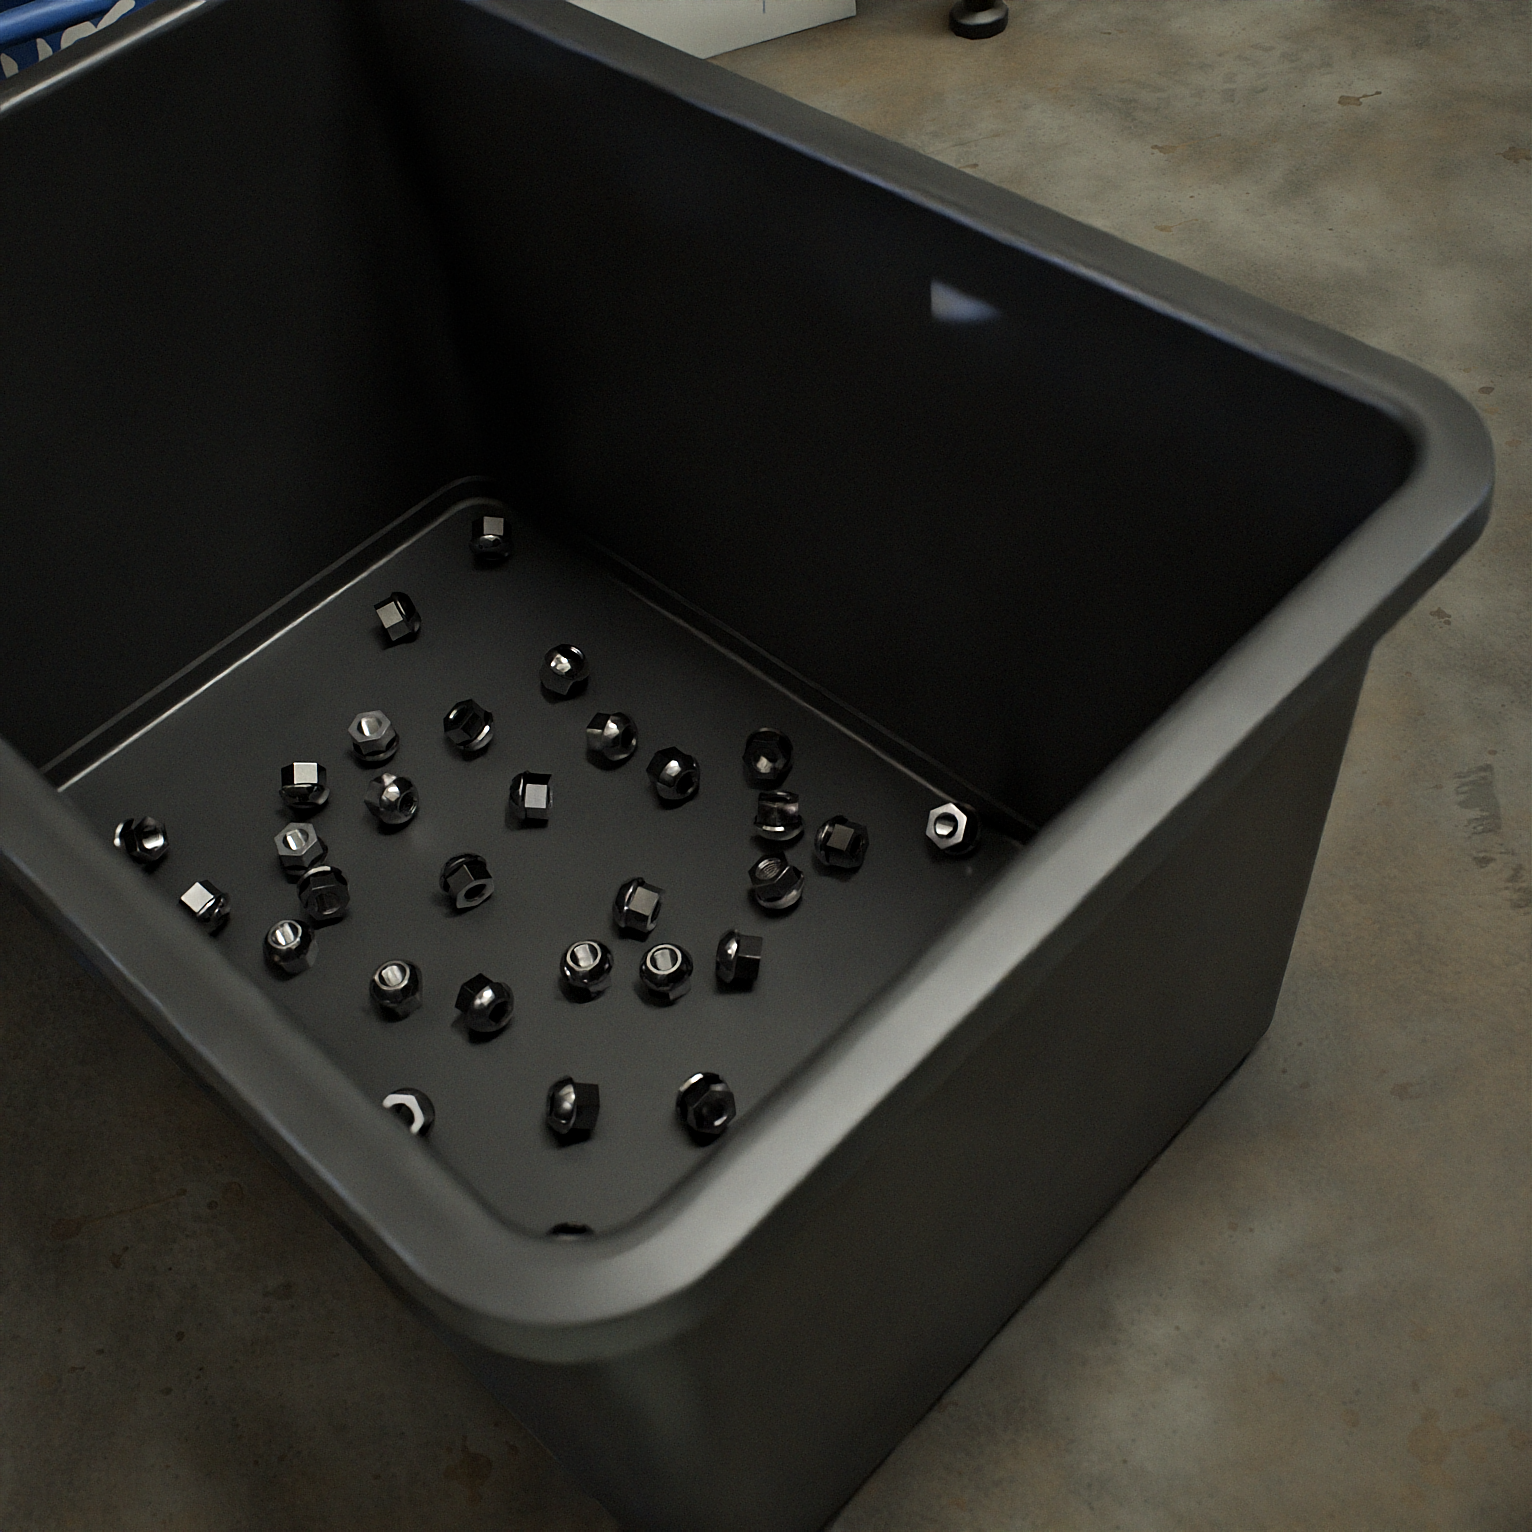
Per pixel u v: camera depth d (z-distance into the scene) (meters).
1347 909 0.815
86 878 0.486
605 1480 0.598
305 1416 0.718
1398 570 0.507
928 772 0.877
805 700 0.921
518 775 0.882
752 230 0.725
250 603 0.975
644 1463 0.529
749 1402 0.526
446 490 1.035
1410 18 1.267
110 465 0.871
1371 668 0.902
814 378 0.755
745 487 0.846
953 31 1.318
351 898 0.874
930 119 1.250
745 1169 0.412
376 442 0.983
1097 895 0.454
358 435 0.971
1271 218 1.140
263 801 0.919
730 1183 0.410
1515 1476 0.657
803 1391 0.558
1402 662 0.902
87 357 0.834
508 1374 0.609
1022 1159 0.599
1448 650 0.904
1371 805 0.850
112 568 0.900
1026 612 0.747
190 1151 0.799
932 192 0.643
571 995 0.826
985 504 0.723
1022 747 0.810
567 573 1.000
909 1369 0.632
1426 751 0.866
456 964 0.844
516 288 0.889
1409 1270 0.709
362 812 0.908
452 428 1.011
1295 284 1.097
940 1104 0.512
